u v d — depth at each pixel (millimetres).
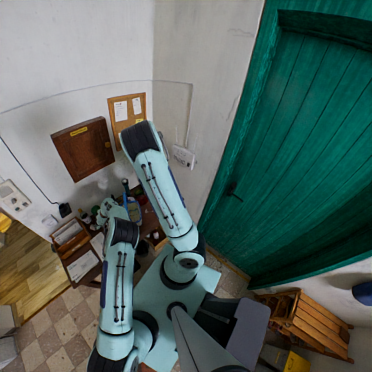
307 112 407
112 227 348
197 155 827
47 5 163
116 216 420
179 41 452
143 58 567
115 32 376
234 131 579
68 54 317
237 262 1437
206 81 517
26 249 1197
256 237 1033
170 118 803
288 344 796
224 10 270
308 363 476
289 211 714
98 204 965
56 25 220
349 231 451
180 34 424
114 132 737
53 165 545
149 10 380
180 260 413
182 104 683
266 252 1028
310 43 249
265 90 482
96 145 643
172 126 831
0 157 308
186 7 322
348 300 436
